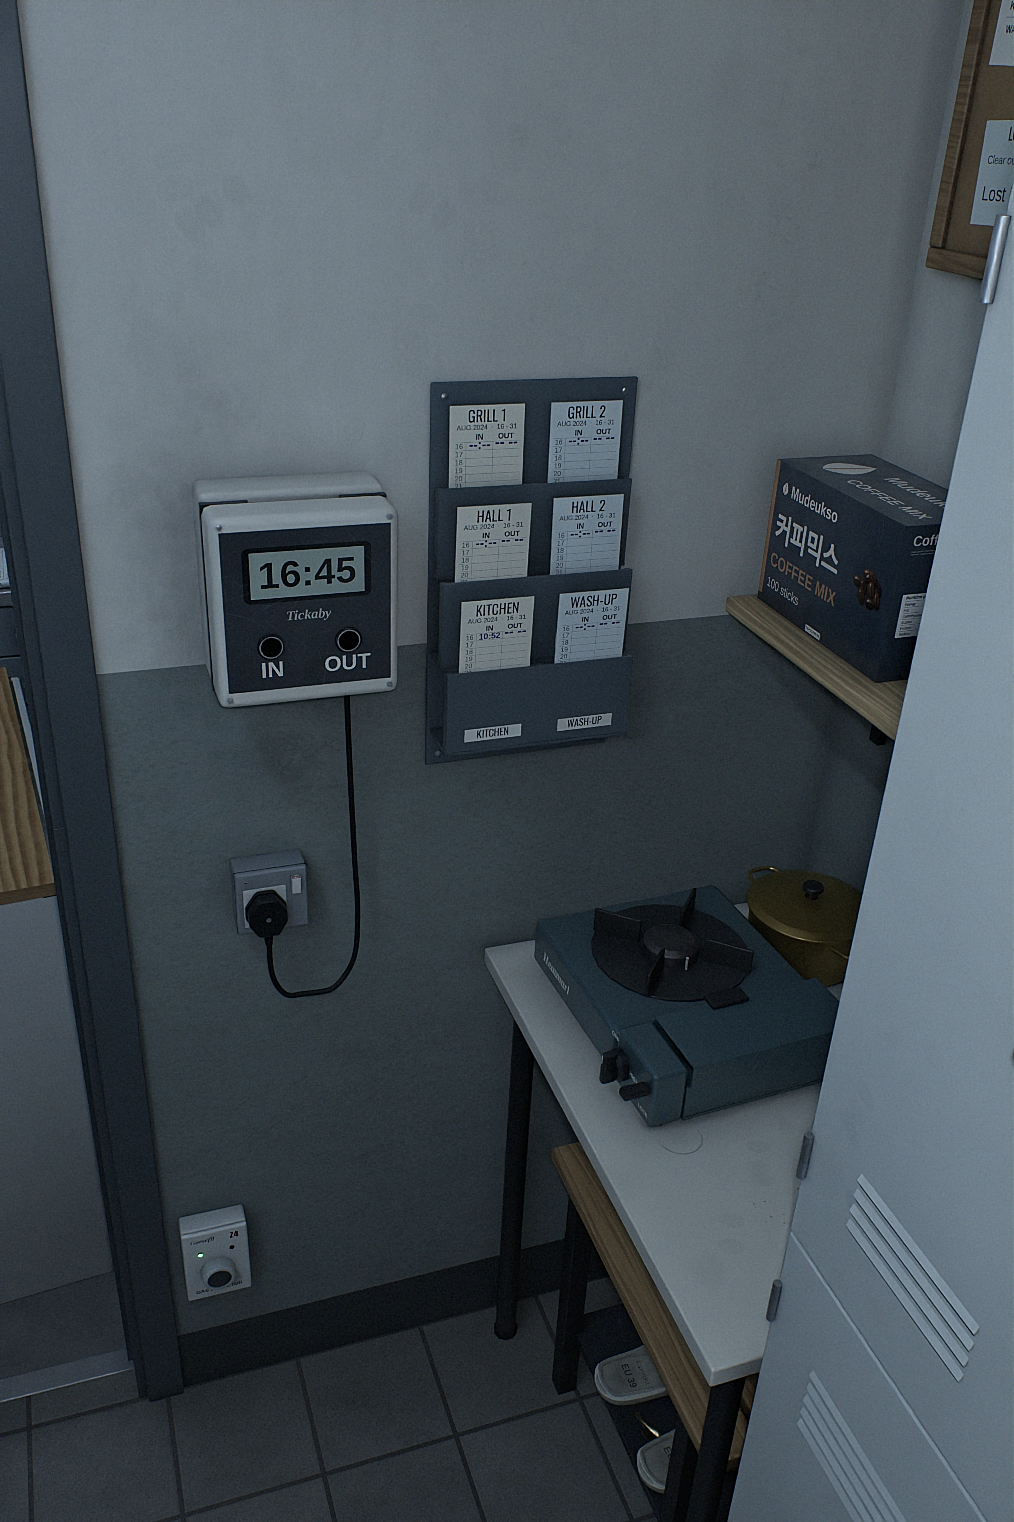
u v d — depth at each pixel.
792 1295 1.065
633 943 1.601
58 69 1.101
